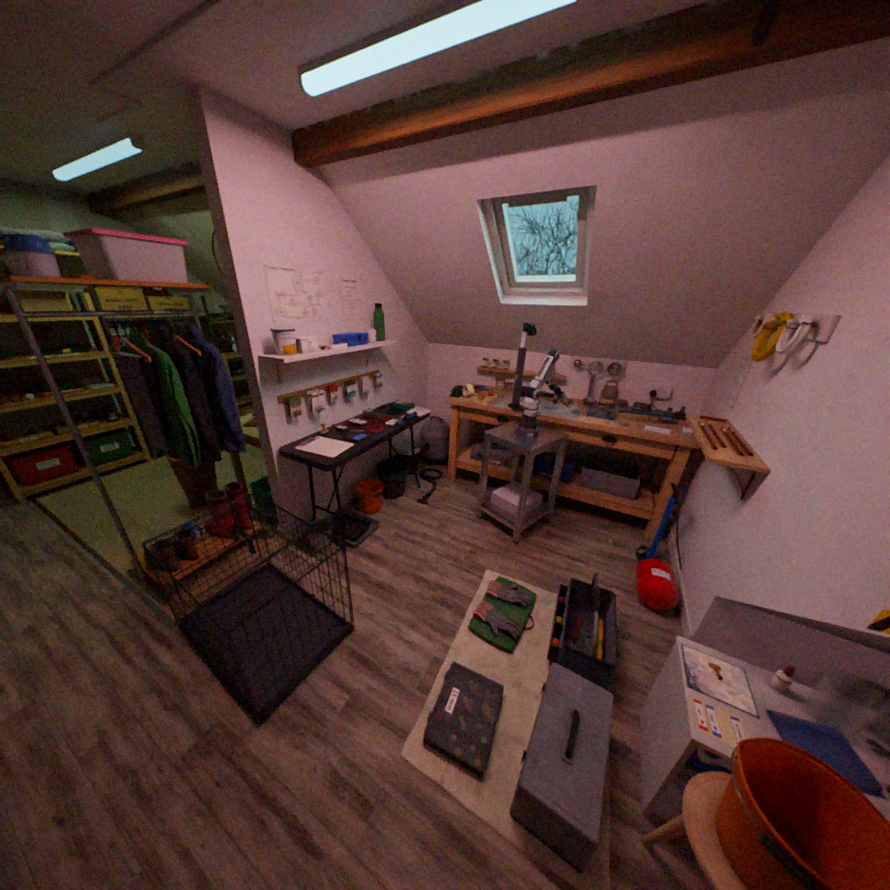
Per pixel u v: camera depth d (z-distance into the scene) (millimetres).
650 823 1100
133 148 1783
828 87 1005
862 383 954
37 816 1086
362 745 1276
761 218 1384
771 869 640
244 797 1138
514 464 2705
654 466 2743
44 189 2682
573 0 852
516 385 2192
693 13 938
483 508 2530
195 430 1764
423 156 1611
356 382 2555
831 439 1022
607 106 1214
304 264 1930
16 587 1922
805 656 1417
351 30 1046
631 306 2054
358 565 2135
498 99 1225
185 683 1467
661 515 2317
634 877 996
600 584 2032
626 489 2467
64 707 1373
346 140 1562
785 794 766
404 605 1864
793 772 747
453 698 1380
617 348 2474
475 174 1609
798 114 1077
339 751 1258
